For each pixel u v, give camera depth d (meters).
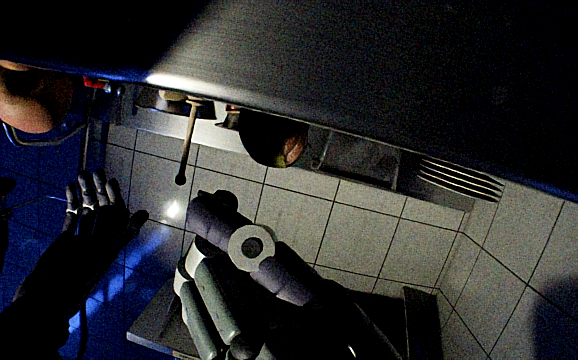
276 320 0.838
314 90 0.086
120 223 0.306
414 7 0.079
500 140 0.086
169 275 0.917
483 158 0.087
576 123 0.083
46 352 0.204
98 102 0.792
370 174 0.531
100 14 0.084
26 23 0.085
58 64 0.089
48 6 0.084
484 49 0.080
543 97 0.082
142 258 0.911
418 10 0.079
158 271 0.916
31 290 0.223
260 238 0.104
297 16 0.082
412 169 0.786
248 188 0.844
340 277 0.885
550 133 0.084
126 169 0.853
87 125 0.744
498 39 0.079
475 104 0.084
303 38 0.083
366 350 0.092
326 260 0.876
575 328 0.422
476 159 0.088
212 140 0.798
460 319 0.722
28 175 0.880
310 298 0.100
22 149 0.862
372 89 0.085
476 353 0.613
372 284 0.885
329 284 0.105
